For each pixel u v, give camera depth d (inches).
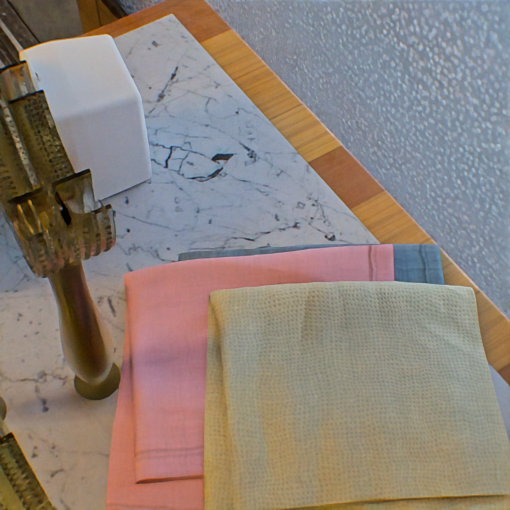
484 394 17.07
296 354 16.88
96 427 16.81
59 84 17.97
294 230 19.44
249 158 20.61
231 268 17.95
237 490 15.45
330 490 15.63
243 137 20.98
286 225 19.51
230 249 19.15
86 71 18.24
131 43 22.82
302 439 15.98
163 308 17.70
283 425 16.10
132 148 18.89
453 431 16.39
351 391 16.51
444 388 16.86
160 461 15.81
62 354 17.69
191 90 21.86
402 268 18.46
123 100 17.89
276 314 17.18
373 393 16.53
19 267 18.88
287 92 21.91
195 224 19.53
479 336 17.82
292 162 20.54
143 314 17.63
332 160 20.66
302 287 17.45
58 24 68.12
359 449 15.95
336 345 17.02
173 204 19.84
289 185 20.16
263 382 16.48
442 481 15.89
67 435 16.72
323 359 16.86
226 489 15.60
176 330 17.40
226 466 15.77
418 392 16.69
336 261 17.93
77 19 68.45
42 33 67.56
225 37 23.04
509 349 17.83
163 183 20.19
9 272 18.81
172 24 23.23
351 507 15.64
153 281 17.94
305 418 16.18
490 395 17.09
